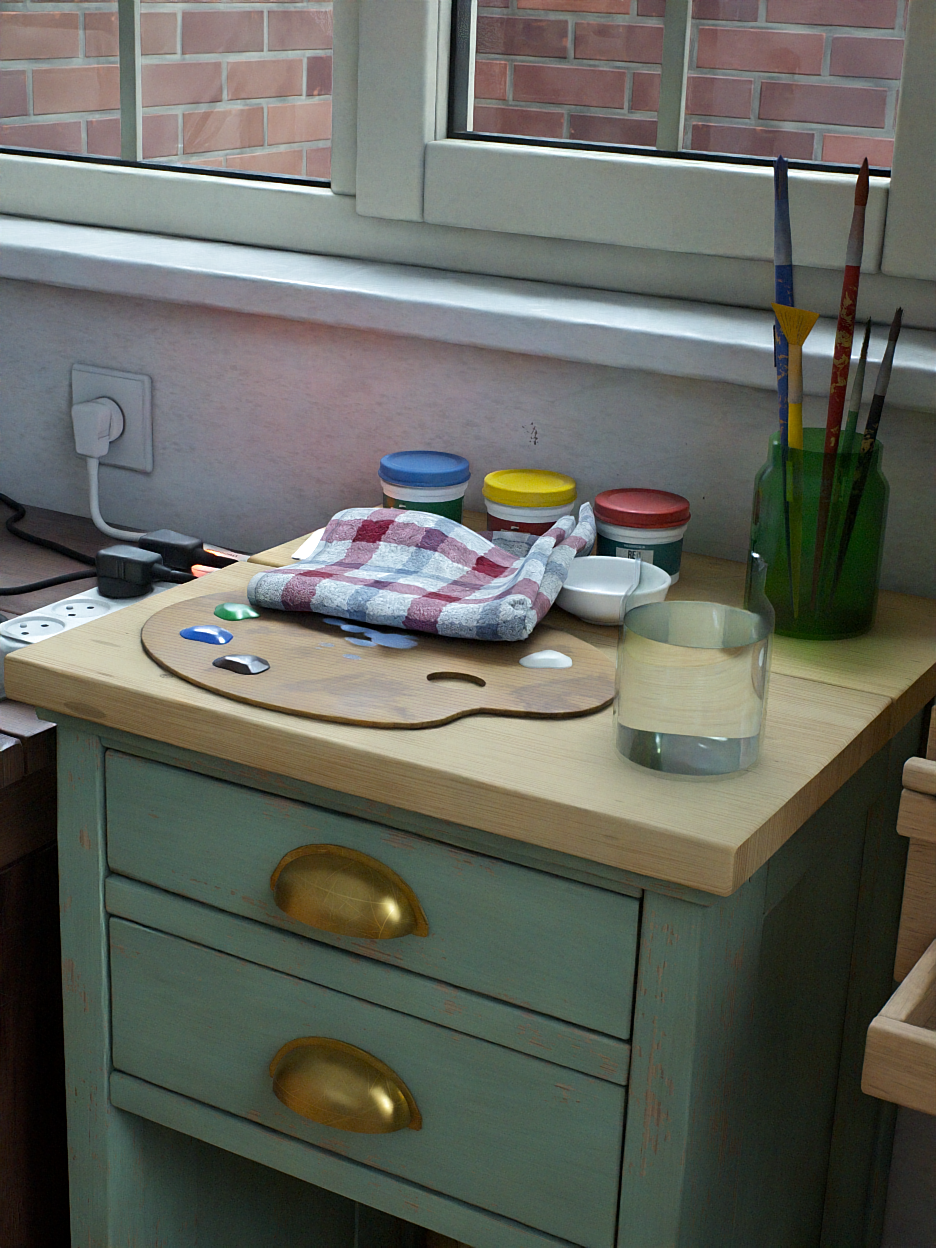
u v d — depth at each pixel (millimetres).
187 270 1501
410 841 1048
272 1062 1139
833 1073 1296
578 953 1012
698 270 1424
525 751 1026
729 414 1349
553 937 1017
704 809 964
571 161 1428
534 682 1112
